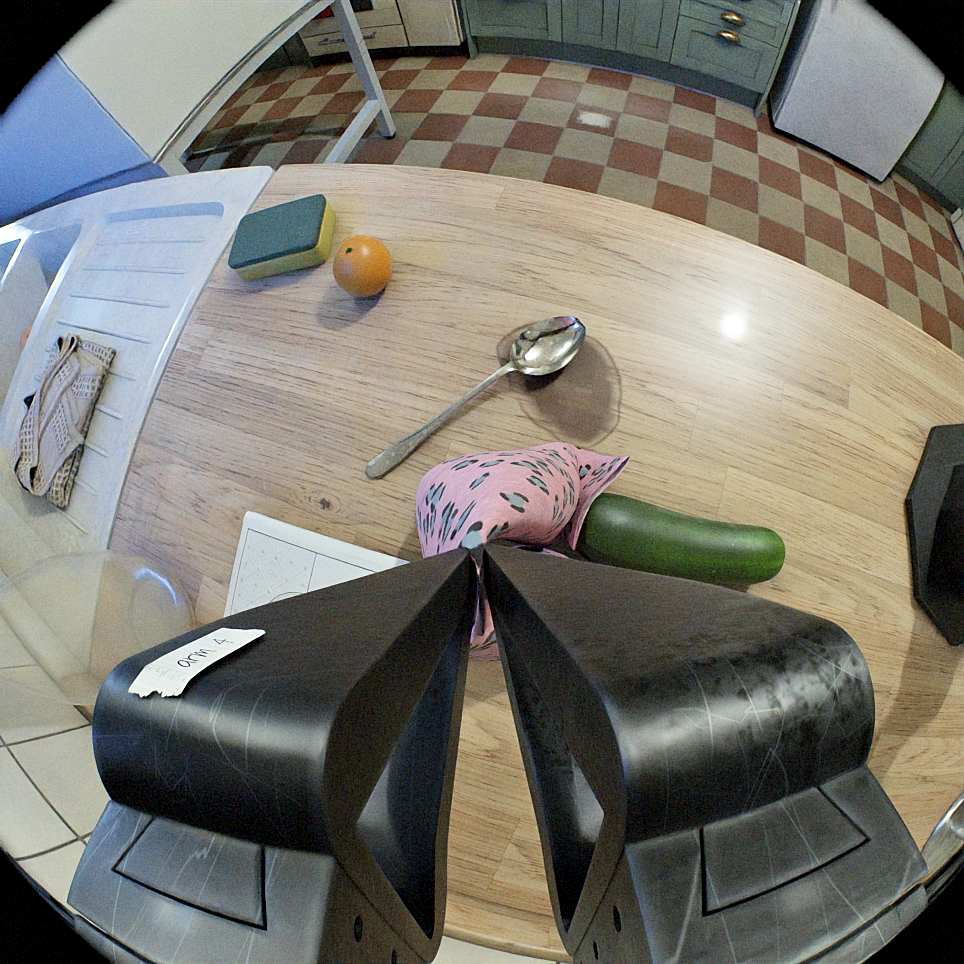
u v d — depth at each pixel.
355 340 0.345
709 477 0.300
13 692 0.221
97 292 0.430
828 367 0.302
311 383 0.343
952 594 0.248
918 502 0.266
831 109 1.045
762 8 0.788
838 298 0.309
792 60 0.999
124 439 0.362
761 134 1.351
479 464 0.173
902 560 0.270
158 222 0.434
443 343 0.336
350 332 0.347
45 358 0.429
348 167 0.383
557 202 0.349
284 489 0.331
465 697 0.294
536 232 0.345
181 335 0.376
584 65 1.499
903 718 0.245
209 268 0.381
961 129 0.640
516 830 0.273
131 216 0.442
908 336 0.296
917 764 0.232
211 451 0.345
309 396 0.342
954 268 1.165
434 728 0.060
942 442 0.269
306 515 0.326
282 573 0.301
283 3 0.630
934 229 1.203
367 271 0.310
